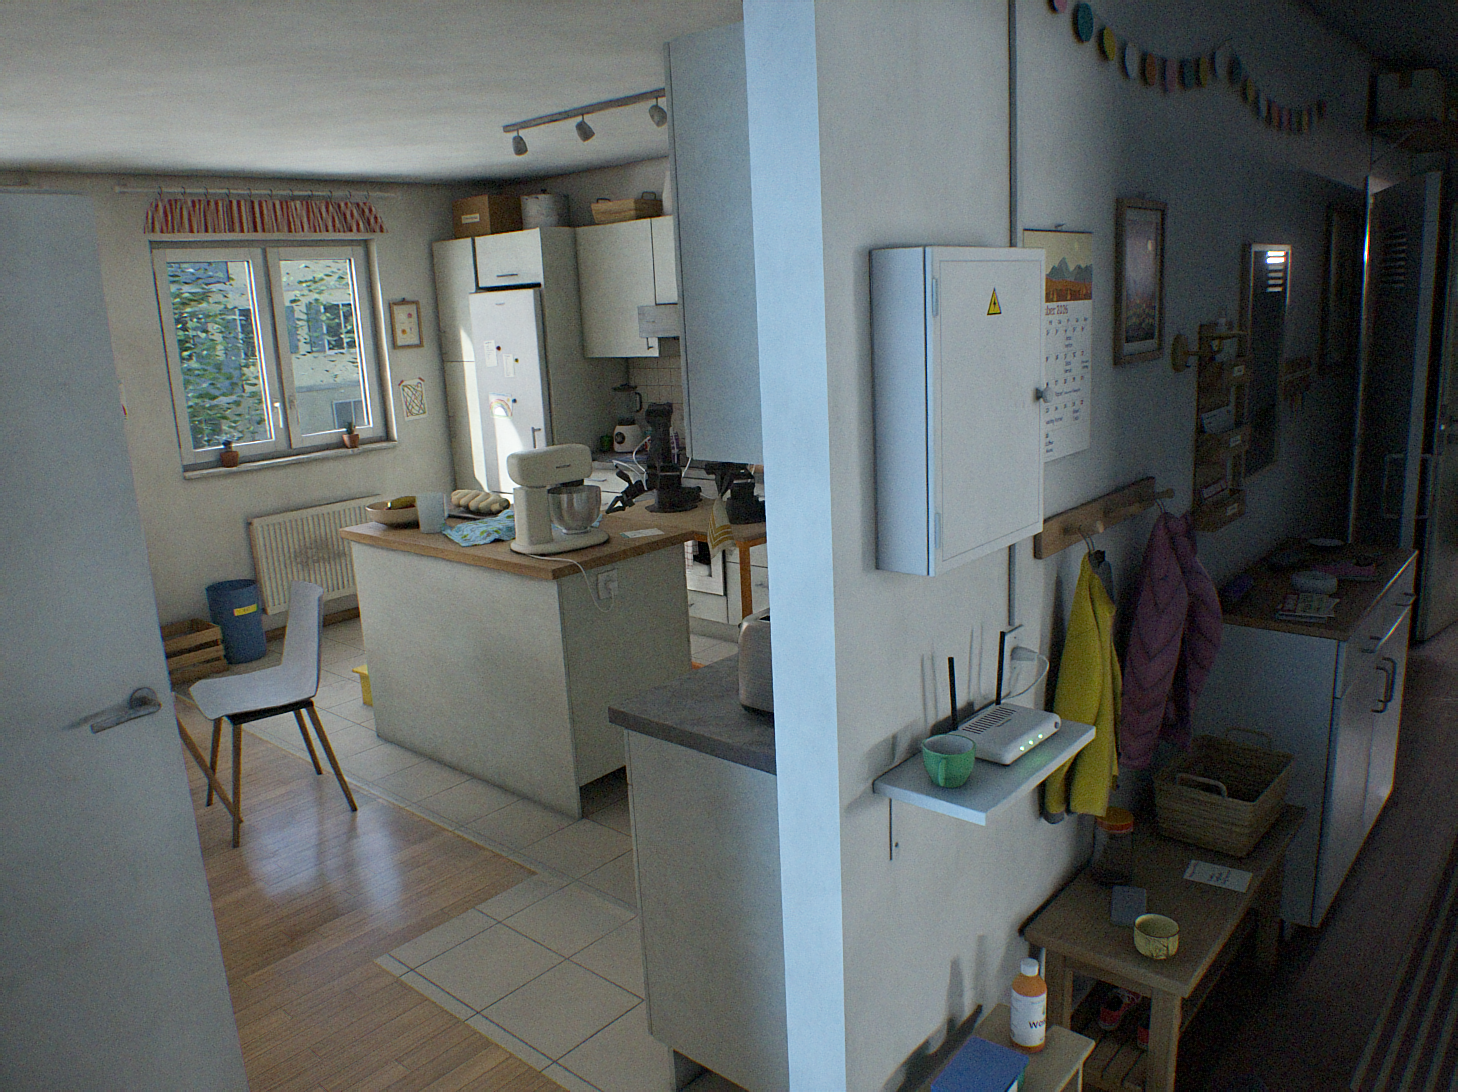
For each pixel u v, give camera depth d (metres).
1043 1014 1.953
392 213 6.339
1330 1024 2.492
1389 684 3.184
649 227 5.641
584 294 6.067
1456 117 4.126
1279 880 2.625
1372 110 3.889
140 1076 2.082
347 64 3.314
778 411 1.570
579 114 4.329
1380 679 3.045
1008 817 2.114
